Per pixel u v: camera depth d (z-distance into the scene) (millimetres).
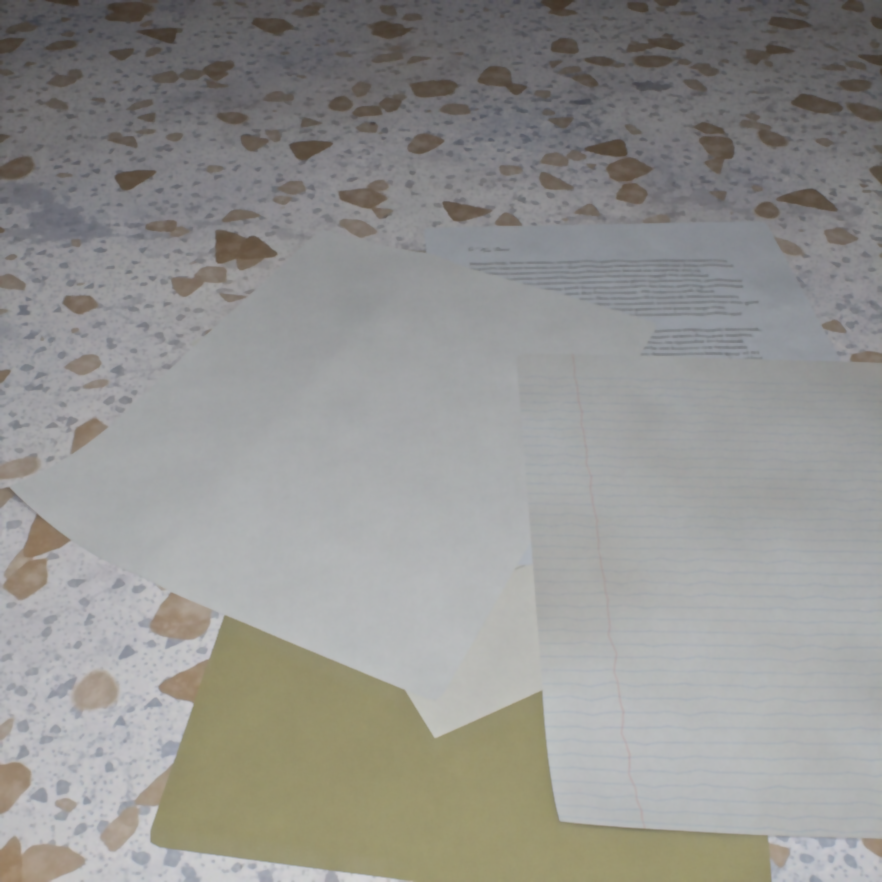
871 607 481
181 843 395
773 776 419
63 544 498
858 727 437
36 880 384
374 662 453
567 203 724
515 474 534
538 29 929
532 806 409
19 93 824
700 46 912
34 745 423
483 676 450
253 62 870
